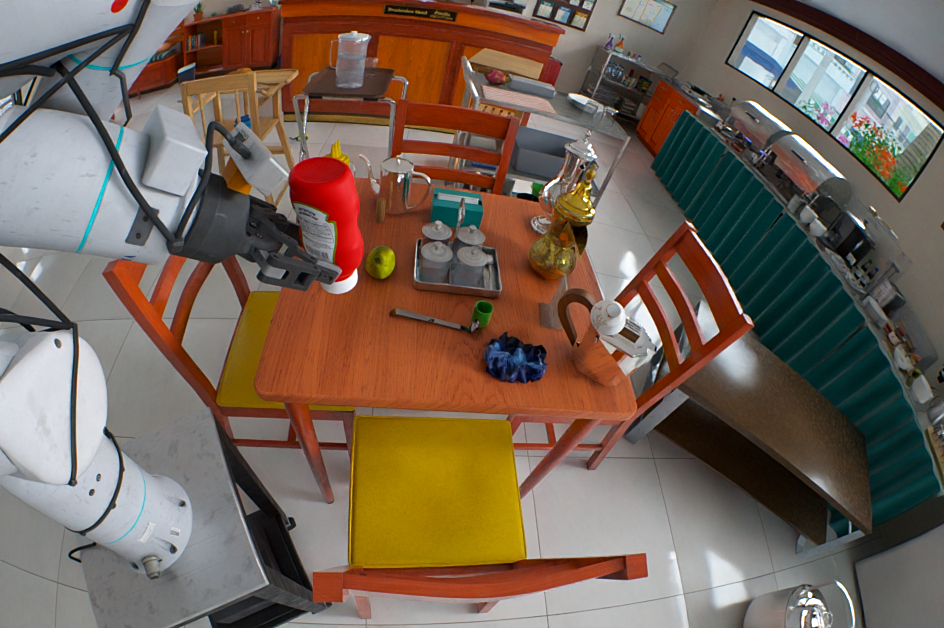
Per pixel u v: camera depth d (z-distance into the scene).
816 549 1.535
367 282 0.807
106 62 0.101
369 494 0.894
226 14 2.334
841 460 1.417
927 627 1.068
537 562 0.770
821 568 1.648
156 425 1.244
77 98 0.101
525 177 1.704
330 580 0.392
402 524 0.883
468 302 0.843
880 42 0.958
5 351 0.141
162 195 0.196
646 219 2.851
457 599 0.437
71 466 0.208
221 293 1.594
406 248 0.887
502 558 0.898
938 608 1.034
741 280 2.554
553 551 1.401
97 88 0.117
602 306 0.688
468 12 1.923
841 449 1.454
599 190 1.782
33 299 1.283
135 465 0.406
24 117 0.058
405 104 1.043
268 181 0.247
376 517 0.874
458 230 0.782
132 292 0.565
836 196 1.952
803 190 2.088
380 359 0.721
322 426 1.421
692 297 2.444
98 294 1.419
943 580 1.053
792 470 1.326
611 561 0.483
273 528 1.010
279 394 0.641
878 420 1.518
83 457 0.224
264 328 1.039
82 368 0.218
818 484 1.298
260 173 0.237
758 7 2.105
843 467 1.399
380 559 0.832
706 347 0.948
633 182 3.198
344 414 1.016
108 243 0.186
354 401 0.678
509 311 0.858
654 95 3.535
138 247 0.208
